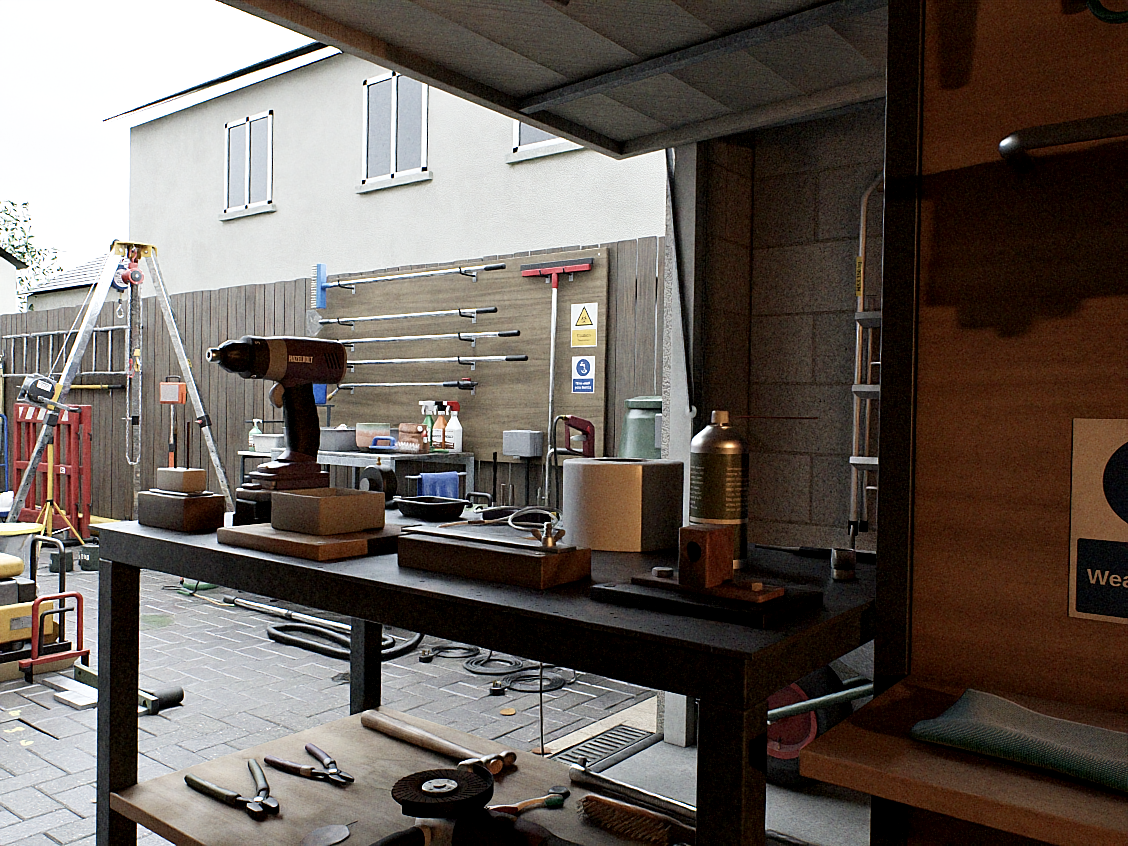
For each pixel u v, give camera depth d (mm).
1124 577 717
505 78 2356
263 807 1193
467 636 834
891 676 822
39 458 5408
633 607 793
